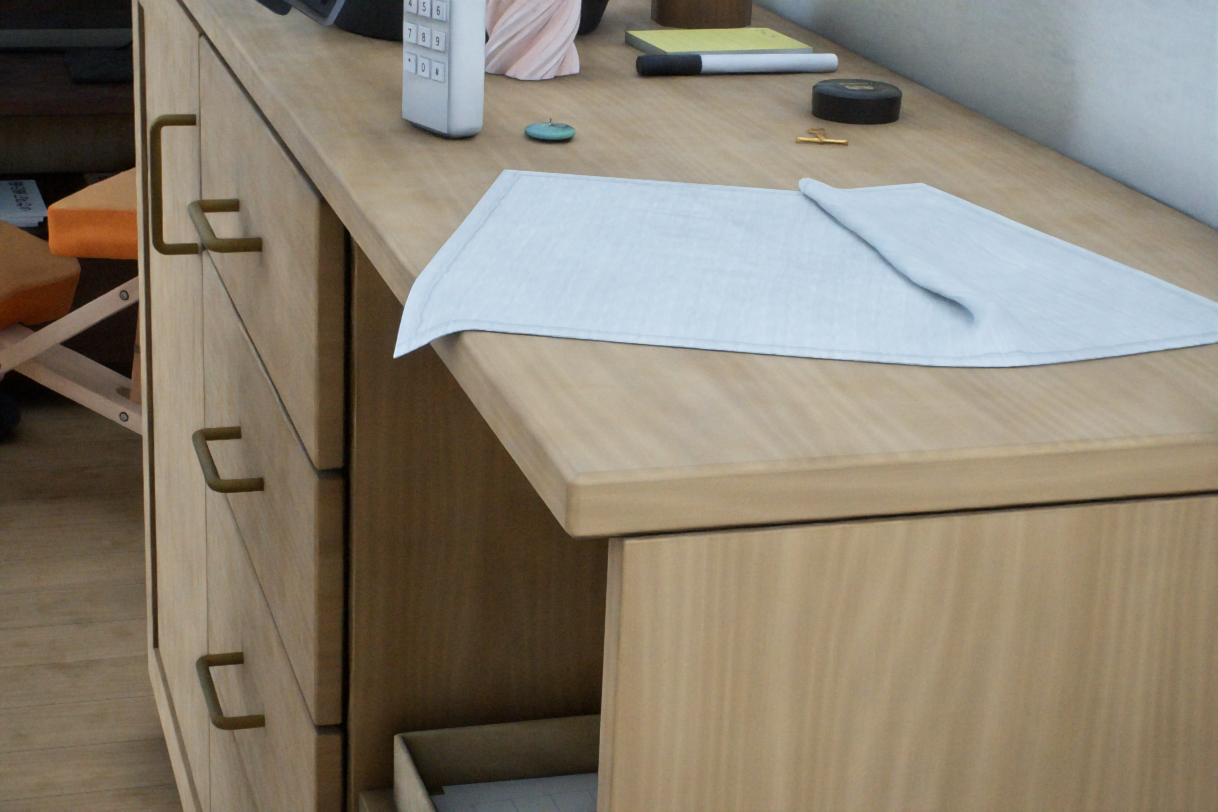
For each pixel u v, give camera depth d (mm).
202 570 2001
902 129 1443
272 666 1619
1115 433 917
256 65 1556
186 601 2202
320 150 1331
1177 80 1275
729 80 1569
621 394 937
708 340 1006
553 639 1466
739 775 909
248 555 1723
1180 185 1278
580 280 1087
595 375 958
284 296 1474
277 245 1490
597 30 1731
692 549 870
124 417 3116
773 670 897
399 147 1338
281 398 1510
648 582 869
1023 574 916
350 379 1386
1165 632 945
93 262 3550
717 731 899
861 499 884
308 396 1405
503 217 1191
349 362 1386
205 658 1759
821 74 1603
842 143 1393
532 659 1466
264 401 1585
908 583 902
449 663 1450
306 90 1479
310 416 1402
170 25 2007
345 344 1378
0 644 2795
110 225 2880
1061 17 1399
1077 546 919
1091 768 957
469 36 1341
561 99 1486
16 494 3254
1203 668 956
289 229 1440
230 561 1812
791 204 1243
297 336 1433
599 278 1091
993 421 924
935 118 1478
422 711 1456
